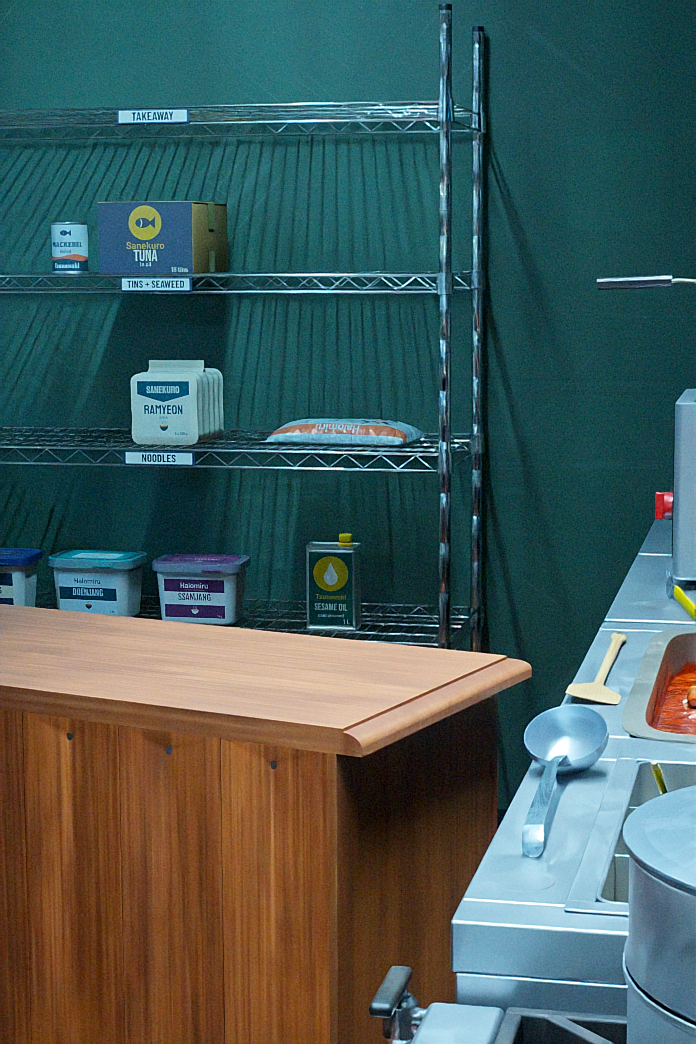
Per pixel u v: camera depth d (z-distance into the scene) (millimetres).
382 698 1964
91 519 4543
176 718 1932
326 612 4092
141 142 4398
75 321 4487
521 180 4227
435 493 4359
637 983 1124
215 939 1942
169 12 4345
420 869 2023
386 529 4394
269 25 4300
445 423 3884
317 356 4376
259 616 4486
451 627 4155
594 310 4230
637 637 2518
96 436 4310
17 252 4495
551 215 4223
